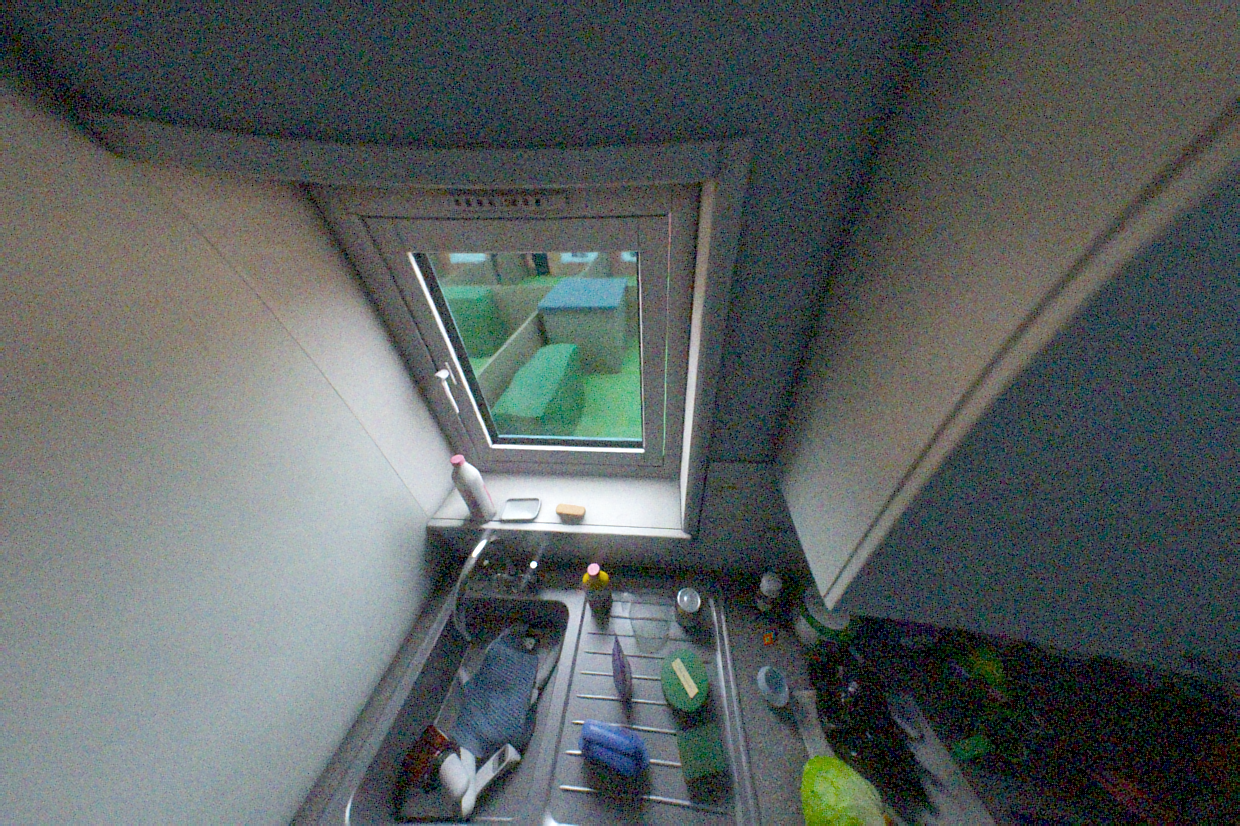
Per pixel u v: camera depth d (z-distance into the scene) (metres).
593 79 0.421
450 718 0.973
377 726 0.838
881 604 0.494
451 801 0.867
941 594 0.461
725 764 0.741
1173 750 0.836
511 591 1.059
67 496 0.479
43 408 0.464
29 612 0.472
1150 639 0.461
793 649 0.919
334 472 0.750
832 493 0.509
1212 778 0.804
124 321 0.507
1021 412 0.284
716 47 0.400
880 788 0.722
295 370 0.675
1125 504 0.335
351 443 0.784
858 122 0.429
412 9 0.409
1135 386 0.266
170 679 0.569
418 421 0.983
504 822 0.835
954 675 0.861
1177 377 0.260
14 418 0.453
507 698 0.945
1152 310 0.235
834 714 0.819
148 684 0.553
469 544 1.117
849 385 0.469
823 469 0.538
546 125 0.449
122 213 0.514
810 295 0.553
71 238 0.483
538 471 1.180
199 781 0.622
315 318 0.708
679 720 0.816
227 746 0.643
